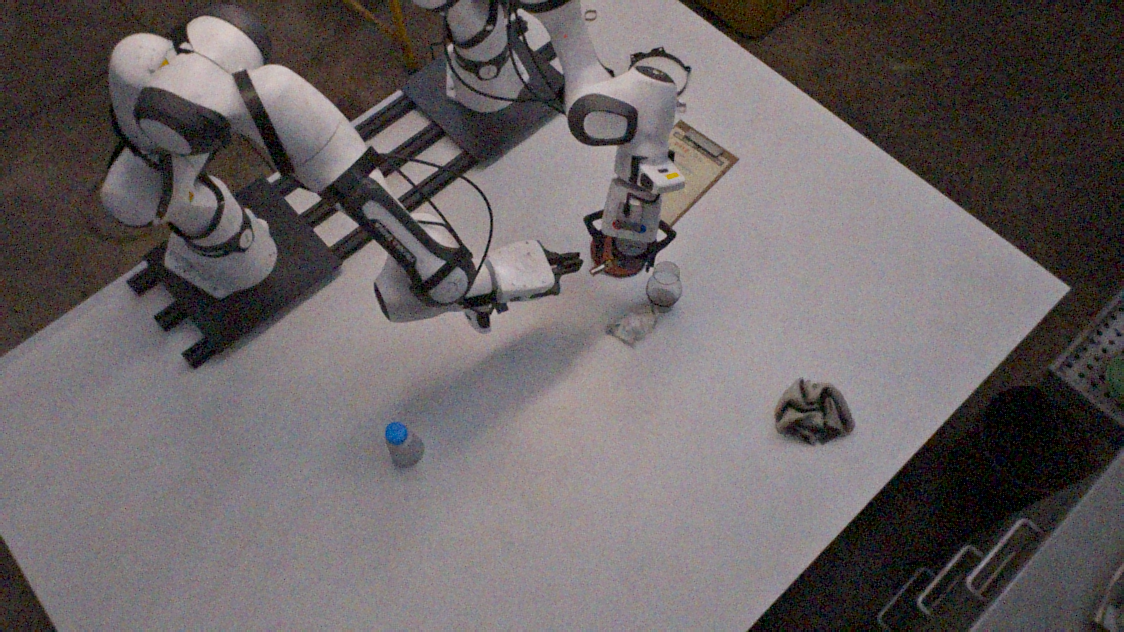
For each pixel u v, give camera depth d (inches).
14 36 117.54
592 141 52.88
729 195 69.15
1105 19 113.63
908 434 59.66
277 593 55.91
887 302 64.38
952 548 77.55
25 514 58.75
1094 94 107.95
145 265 67.75
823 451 59.27
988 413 84.02
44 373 63.57
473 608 55.15
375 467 59.60
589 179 70.24
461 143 70.49
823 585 81.83
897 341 62.90
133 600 55.95
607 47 76.75
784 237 67.21
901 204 68.32
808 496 57.87
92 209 104.03
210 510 58.53
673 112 53.15
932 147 104.89
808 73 110.76
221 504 58.70
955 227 67.21
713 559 56.15
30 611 82.70
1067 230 99.01
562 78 73.37
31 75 114.20
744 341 63.23
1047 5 115.04
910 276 65.34
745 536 56.77
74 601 56.02
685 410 60.90
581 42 54.14
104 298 66.48
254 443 60.64
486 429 60.65
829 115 72.58
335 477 59.35
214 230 58.63
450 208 69.30
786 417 58.52
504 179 70.47
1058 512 55.93
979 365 61.87
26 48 116.46
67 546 57.67
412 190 68.76
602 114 51.82
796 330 63.52
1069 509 50.83
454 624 54.74
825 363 62.26
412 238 46.86
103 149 108.18
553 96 72.50
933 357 62.25
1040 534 54.61
